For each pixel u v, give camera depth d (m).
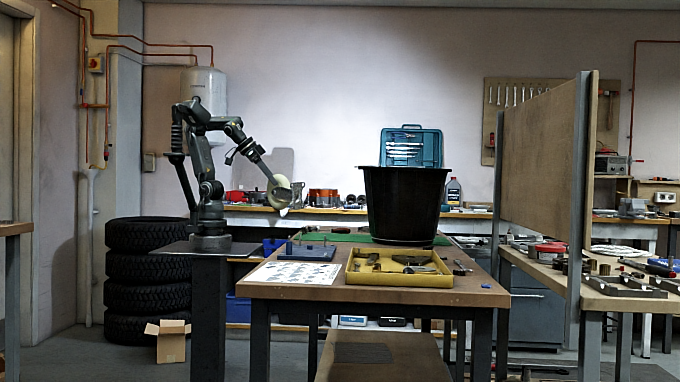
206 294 2.077
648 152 4.431
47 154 3.817
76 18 4.131
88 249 4.139
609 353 3.896
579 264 1.277
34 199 3.663
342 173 4.564
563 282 1.430
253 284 1.304
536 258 1.812
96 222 4.226
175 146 1.691
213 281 2.074
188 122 1.754
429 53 4.491
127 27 4.314
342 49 4.526
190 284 3.950
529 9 4.438
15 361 2.459
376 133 4.537
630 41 4.406
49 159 3.842
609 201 4.461
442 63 4.489
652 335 4.372
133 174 4.503
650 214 3.798
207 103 4.255
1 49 3.488
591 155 1.252
